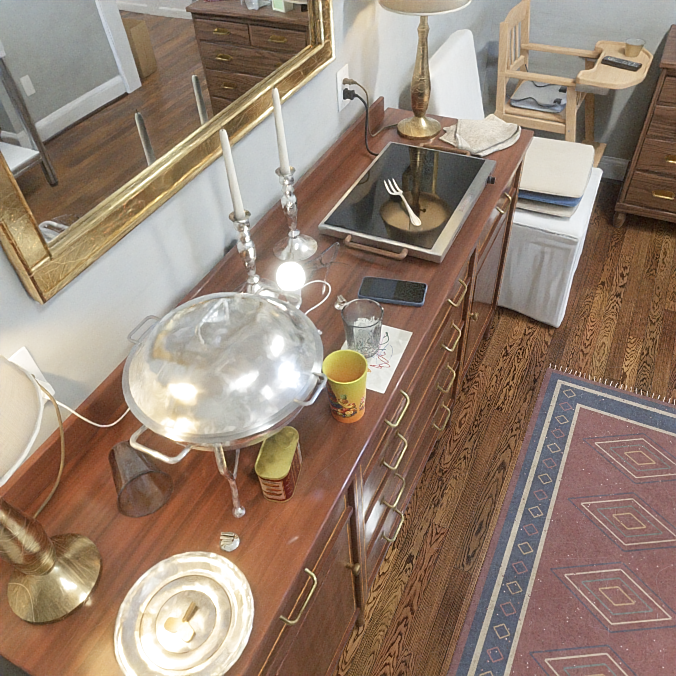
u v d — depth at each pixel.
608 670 1.610
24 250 0.887
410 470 1.716
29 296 0.954
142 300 1.204
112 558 0.955
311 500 1.009
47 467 1.040
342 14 1.612
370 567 1.584
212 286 1.345
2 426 0.624
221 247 1.406
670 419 2.165
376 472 1.326
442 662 1.649
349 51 1.710
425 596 1.776
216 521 0.991
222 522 0.989
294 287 1.281
